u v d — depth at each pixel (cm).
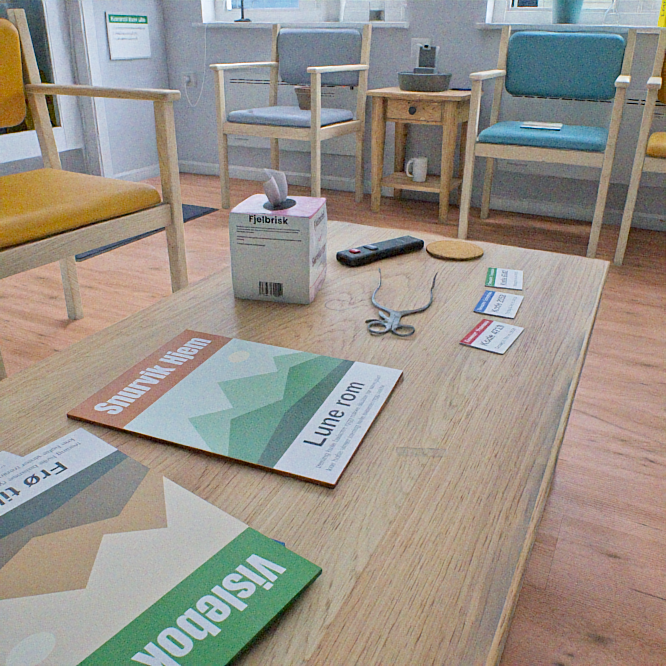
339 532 46.8
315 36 299.6
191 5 344.8
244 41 339.2
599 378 156.7
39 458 52.7
